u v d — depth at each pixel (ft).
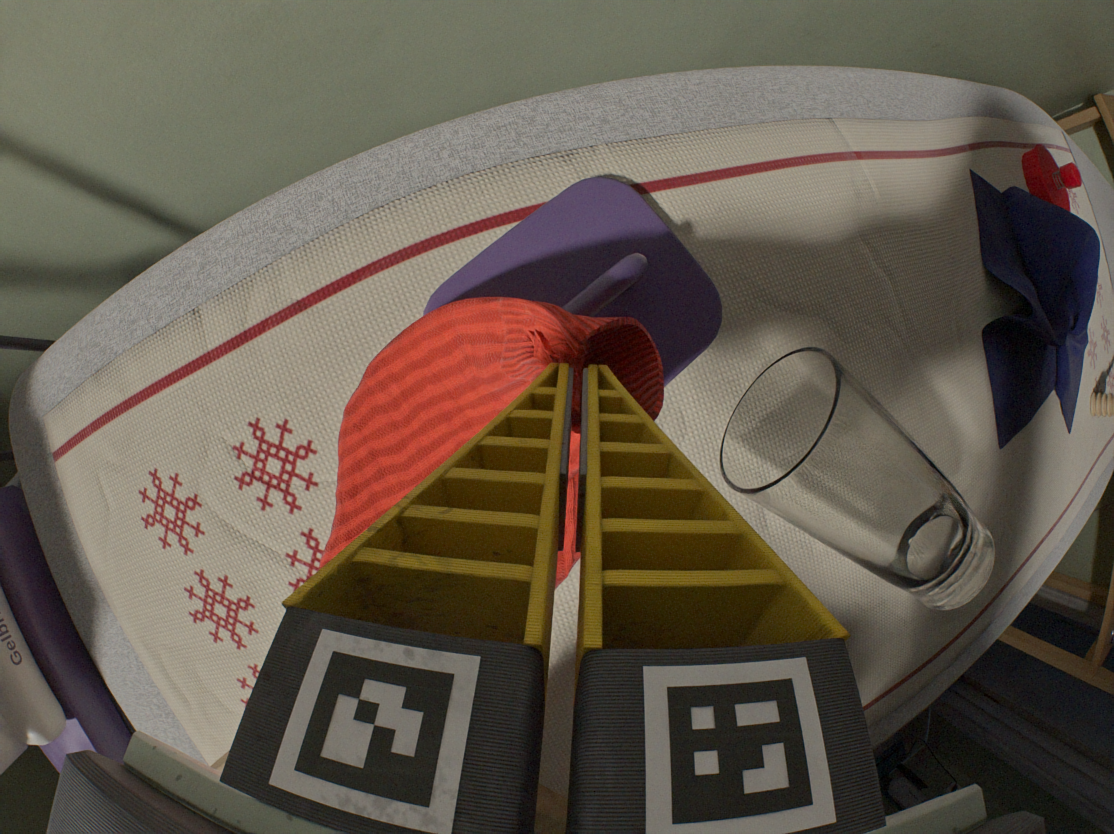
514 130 0.455
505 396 0.395
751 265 0.489
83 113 0.292
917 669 0.560
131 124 0.371
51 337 0.656
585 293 0.361
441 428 0.437
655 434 0.241
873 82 0.509
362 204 0.441
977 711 3.327
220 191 0.644
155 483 0.421
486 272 0.440
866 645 0.538
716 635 0.185
